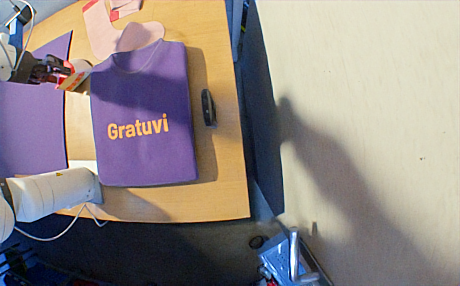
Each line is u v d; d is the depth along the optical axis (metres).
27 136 0.398
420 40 0.074
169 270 1.239
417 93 0.087
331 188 0.232
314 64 0.246
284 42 0.352
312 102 0.274
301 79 0.303
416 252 0.077
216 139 0.404
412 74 0.088
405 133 0.103
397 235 0.102
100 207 0.396
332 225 0.224
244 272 1.242
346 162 0.193
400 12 0.083
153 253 1.245
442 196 0.066
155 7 0.417
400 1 0.079
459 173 0.054
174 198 0.399
